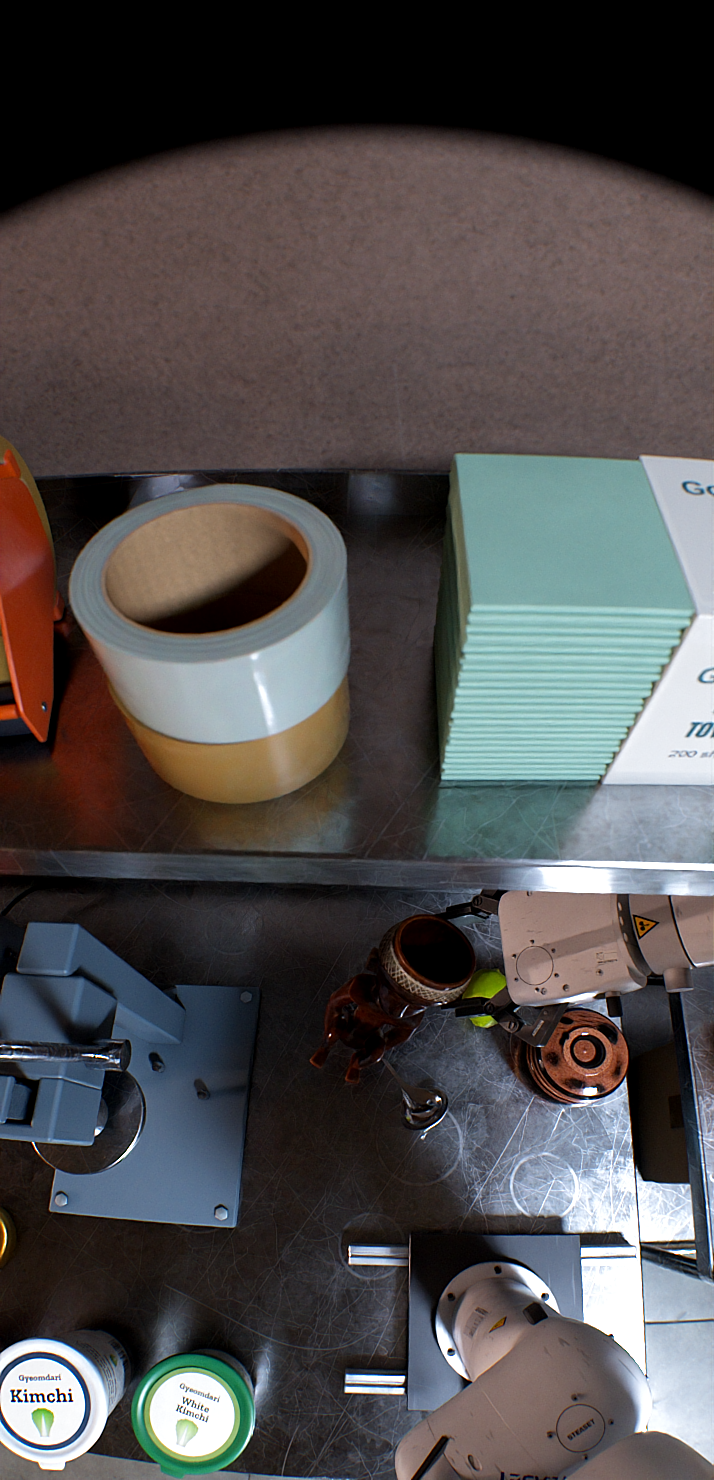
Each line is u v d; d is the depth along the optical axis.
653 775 0.306
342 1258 0.694
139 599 0.277
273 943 0.853
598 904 0.497
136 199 0.242
